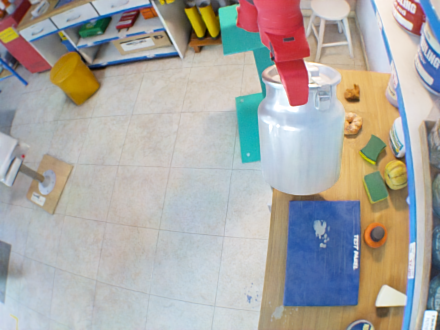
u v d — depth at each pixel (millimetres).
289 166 745
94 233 2166
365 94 1079
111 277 2003
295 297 867
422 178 526
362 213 928
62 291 2048
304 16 2470
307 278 881
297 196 1007
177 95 2444
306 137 686
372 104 1057
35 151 2674
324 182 763
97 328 1876
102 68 2838
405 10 604
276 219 996
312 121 673
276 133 717
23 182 2573
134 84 2620
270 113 724
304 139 689
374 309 799
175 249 1975
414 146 554
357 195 954
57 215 2317
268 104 737
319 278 871
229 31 1314
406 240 851
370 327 735
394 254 847
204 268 1884
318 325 831
